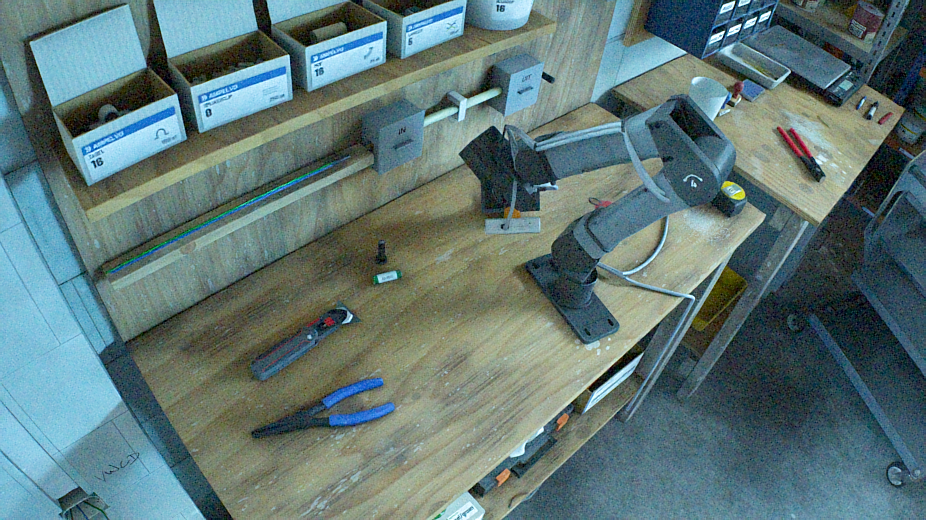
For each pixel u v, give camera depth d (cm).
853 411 192.6
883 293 183.3
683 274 109.7
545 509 164.4
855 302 208.3
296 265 103.1
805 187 132.9
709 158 70.5
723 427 185.9
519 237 112.3
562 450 151.3
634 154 75.7
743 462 177.6
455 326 97.4
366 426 84.3
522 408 88.4
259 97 67.7
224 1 66.2
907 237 181.4
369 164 99.3
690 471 174.8
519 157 89.9
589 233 88.7
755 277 148.4
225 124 66.7
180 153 62.8
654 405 189.9
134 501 101.5
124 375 95.9
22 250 59.4
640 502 167.3
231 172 85.5
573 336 98.1
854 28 183.1
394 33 77.5
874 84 228.0
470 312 99.6
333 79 73.9
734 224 120.8
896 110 169.8
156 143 61.7
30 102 58.0
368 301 99.3
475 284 103.7
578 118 141.0
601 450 178.0
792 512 166.4
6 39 51.8
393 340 94.6
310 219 103.8
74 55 57.1
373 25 73.0
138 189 59.0
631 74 157.8
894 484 170.9
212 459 78.4
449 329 96.9
